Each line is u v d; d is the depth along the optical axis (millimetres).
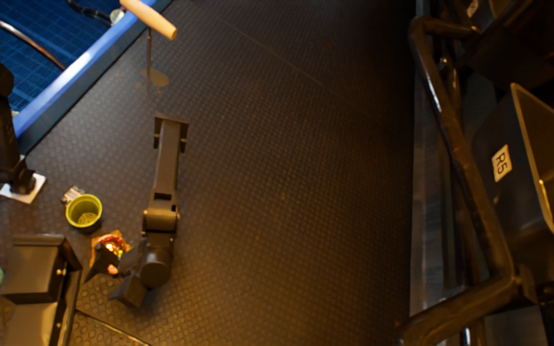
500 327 1028
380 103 1922
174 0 1609
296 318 1122
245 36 1702
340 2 2298
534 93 1283
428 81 731
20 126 998
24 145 1004
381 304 1287
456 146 641
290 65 1742
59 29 2278
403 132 1883
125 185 1092
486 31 956
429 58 752
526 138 731
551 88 1215
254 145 1394
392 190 1618
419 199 1636
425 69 745
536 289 516
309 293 1185
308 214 1344
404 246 1479
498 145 817
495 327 1044
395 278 1375
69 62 2187
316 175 1459
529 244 653
